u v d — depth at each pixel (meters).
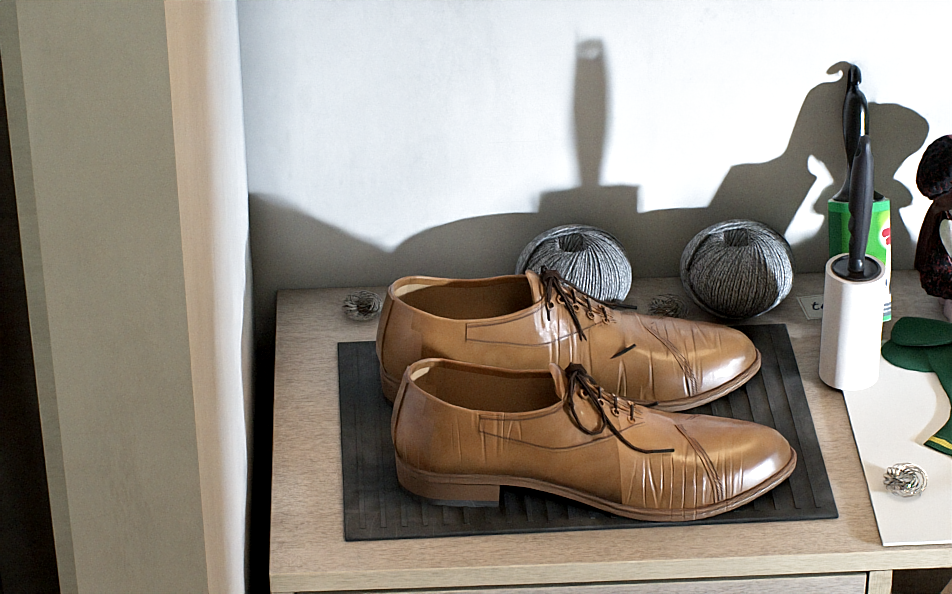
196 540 1.710
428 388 2.212
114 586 1.726
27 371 2.489
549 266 2.372
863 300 2.271
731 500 2.174
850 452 2.252
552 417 2.147
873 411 2.292
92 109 1.549
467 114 2.382
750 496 2.180
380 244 2.446
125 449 1.672
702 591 2.156
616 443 2.158
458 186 2.419
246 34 2.333
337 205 2.424
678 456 2.170
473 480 2.176
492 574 2.138
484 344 2.262
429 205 2.428
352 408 2.304
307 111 2.374
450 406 2.146
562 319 2.274
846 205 2.352
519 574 2.139
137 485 1.686
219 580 1.842
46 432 1.736
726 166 2.419
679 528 2.171
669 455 2.168
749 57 2.364
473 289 2.312
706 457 2.173
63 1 1.513
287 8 2.321
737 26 2.348
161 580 1.725
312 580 2.134
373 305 2.414
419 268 2.461
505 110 2.381
